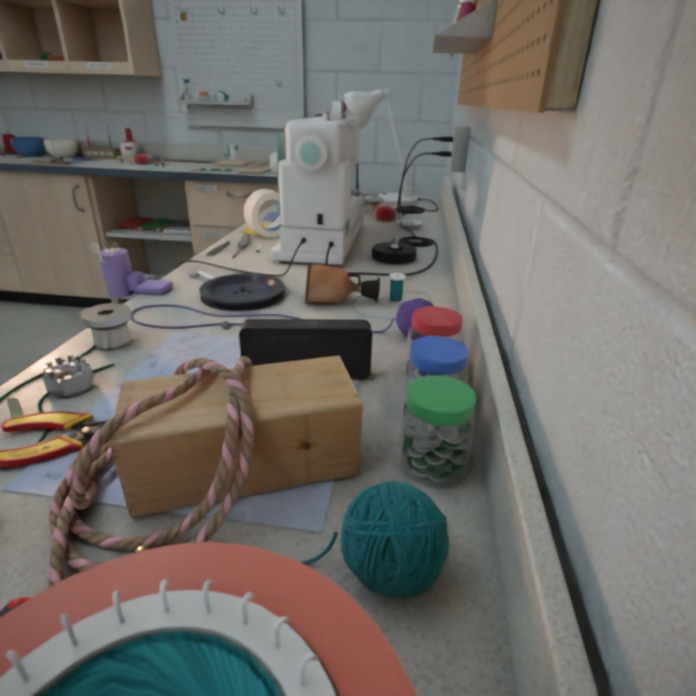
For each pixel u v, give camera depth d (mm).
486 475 451
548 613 258
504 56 604
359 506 347
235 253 1090
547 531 308
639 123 279
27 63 2156
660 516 222
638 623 233
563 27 372
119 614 170
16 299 2666
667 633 209
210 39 2205
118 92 2398
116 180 2423
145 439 371
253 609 179
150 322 760
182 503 412
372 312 819
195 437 384
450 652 316
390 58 2168
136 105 2415
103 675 163
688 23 236
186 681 170
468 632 328
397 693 159
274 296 833
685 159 228
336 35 2157
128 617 175
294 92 2258
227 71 2257
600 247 331
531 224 519
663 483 222
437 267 1051
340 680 162
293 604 186
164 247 2715
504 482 376
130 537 380
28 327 2397
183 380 410
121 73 2121
